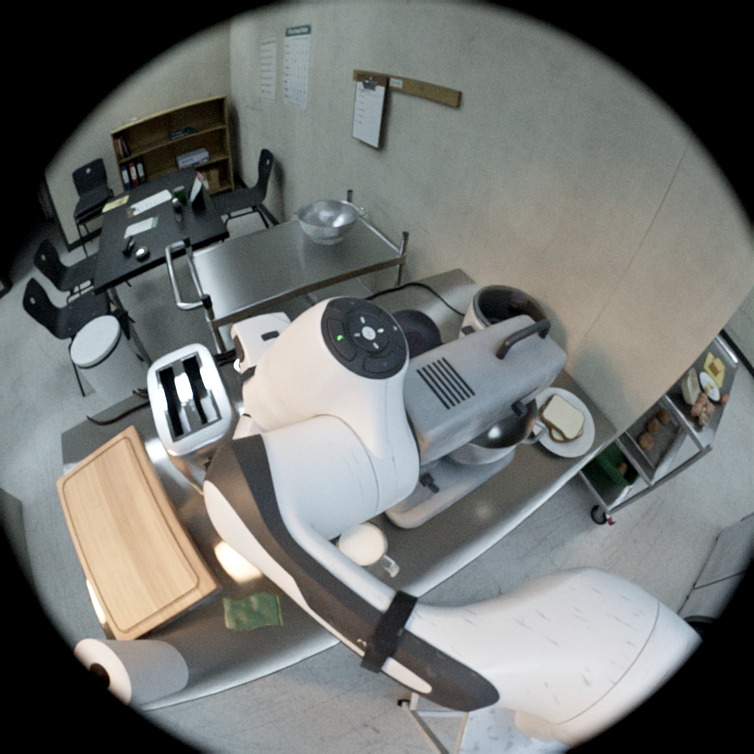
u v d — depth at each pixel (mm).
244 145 2797
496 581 1456
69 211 2353
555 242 832
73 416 1663
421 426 458
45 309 1381
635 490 1760
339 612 166
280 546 190
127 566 529
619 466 1574
